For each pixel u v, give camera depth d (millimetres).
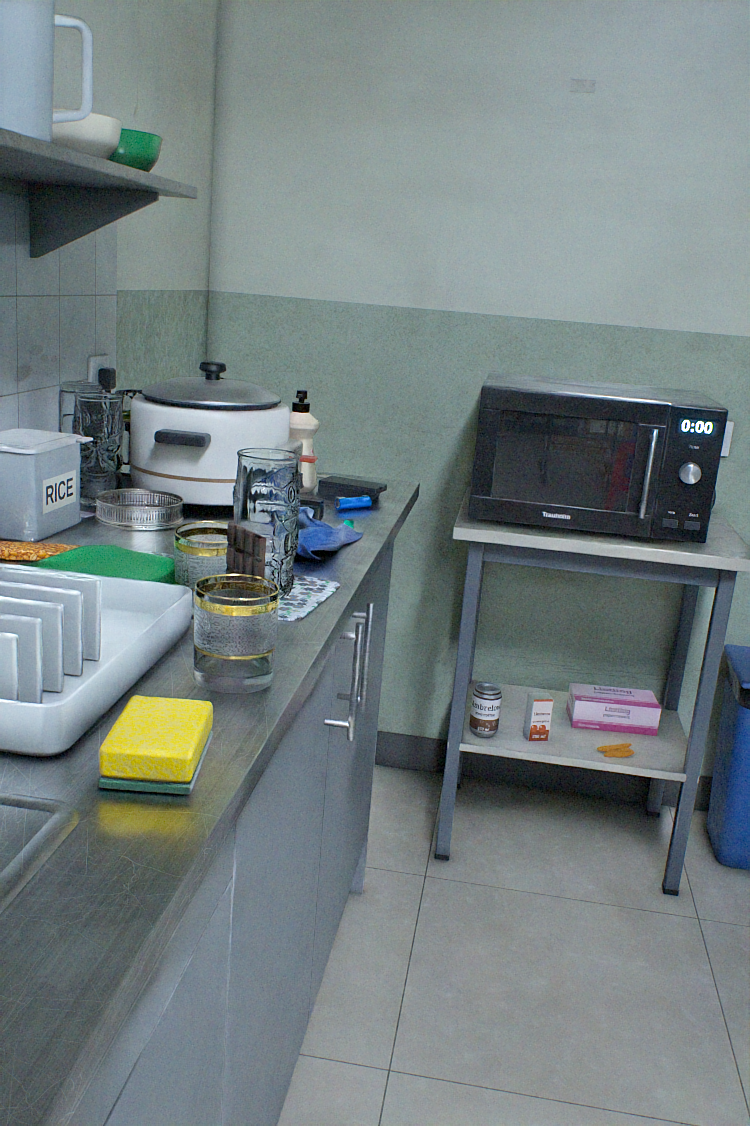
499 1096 1690
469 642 2219
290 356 2552
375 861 2340
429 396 2526
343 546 1463
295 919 1353
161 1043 783
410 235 2434
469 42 2306
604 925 2173
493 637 2663
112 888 628
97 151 1390
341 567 1357
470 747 2283
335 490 1784
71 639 917
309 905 1464
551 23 2271
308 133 2409
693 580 2119
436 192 2400
